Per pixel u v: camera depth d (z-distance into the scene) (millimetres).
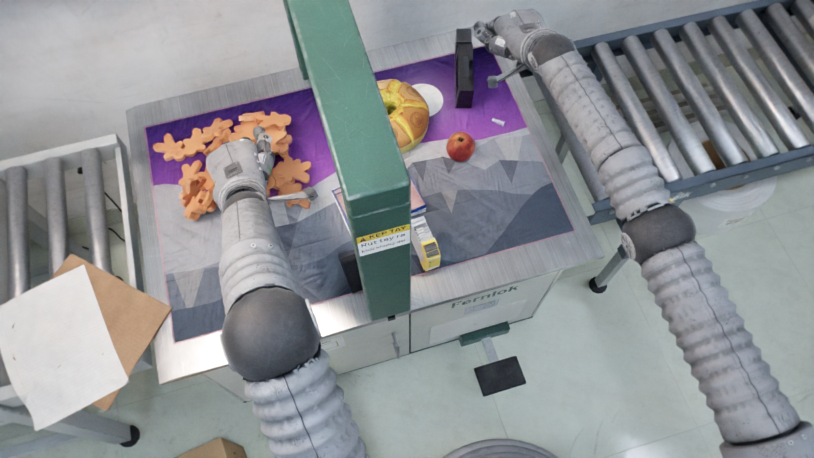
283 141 1409
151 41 1556
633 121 1516
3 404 1245
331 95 837
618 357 2020
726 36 1632
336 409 674
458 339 1924
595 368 2005
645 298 2105
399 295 1170
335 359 1684
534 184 1408
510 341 2046
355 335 1529
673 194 1439
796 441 796
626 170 968
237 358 639
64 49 1501
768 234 2203
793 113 2408
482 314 1712
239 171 1147
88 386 1234
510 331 2060
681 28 1656
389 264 1009
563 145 2058
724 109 2375
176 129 1482
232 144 1209
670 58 1600
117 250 2200
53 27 1436
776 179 2087
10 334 1266
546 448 1901
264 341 630
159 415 1955
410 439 1916
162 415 1954
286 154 1421
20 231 1378
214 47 1635
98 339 1258
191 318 1280
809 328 2055
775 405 824
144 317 1282
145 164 1442
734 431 840
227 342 645
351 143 804
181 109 1508
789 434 813
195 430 1934
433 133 1470
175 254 1342
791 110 2414
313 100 1514
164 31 1540
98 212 1395
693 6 2094
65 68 1553
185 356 1247
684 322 891
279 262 750
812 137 2376
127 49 1557
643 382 1984
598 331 2057
